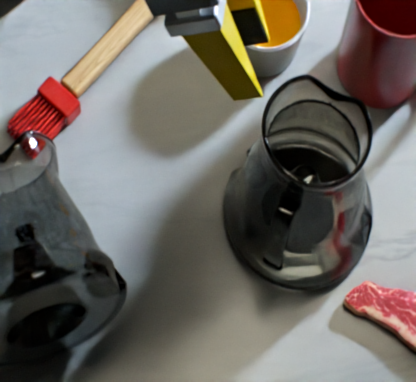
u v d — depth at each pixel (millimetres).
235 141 795
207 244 754
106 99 809
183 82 818
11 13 845
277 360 715
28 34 836
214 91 815
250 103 811
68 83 797
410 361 717
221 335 722
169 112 805
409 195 777
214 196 772
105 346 716
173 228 759
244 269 746
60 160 783
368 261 751
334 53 835
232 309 731
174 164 784
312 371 712
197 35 533
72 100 789
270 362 714
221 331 724
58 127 785
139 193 772
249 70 576
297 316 730
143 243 753
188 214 765
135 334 721
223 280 741
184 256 749
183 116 804
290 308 733
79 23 842
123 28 825
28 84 814
